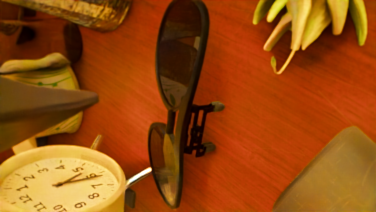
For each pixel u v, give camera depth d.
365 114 0.141
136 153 0.267
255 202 0.206
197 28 0.157
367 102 0.138
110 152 0.293
